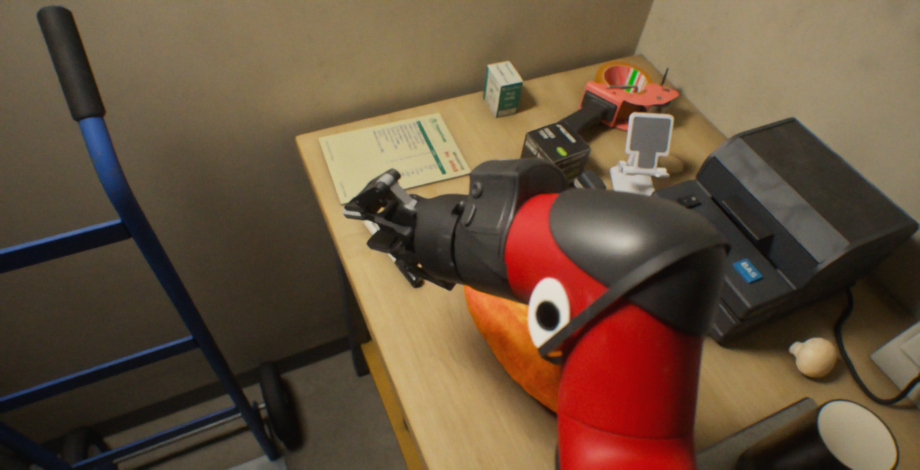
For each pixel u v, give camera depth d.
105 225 0.689
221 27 0.783
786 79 0.882
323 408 1.534
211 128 0.898
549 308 0.423
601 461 0.333
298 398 1.546
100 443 1.367
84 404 1.310
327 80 0.920
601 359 0.339
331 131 0.961
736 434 0.625
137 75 0.785
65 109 0.779
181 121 0.866
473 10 0.935
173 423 1.485
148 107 0.827
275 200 1.074
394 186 0.488
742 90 0.963
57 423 1.322
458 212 0.458
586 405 0.347
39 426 1.302
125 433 1.462
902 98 0.741
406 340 0.735
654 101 0.964
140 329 1.192
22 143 0.790
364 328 1.394
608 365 0.337
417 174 0.905
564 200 0.377
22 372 1.142
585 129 0.960
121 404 1.372
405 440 1.310
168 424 1.483
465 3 0.918
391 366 0.713
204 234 1.064
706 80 1.027
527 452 0.658
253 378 1.539
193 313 0.872
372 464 1.454
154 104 0.827
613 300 0.327
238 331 1.345
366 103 0.989
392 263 0.806
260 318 1.342
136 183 0.917
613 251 0.331
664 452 0.333
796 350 0.741
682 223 0.329
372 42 0.902
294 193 1.081
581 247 0.344
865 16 0.753
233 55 0.821
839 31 0.789
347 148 0.931
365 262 0.805
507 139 0.974
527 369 0.631
